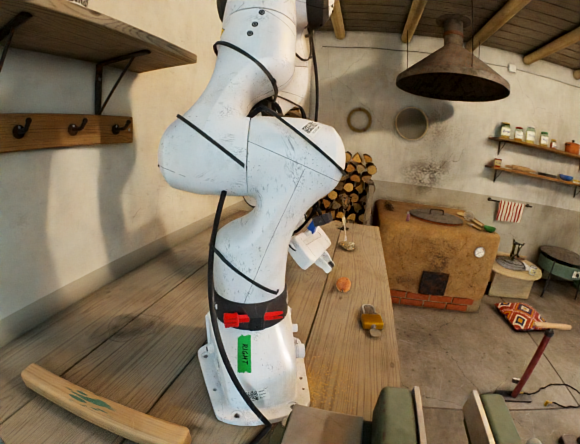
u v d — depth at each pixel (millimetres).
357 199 2449
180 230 939
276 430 292
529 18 1359
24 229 394
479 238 1810
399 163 2710
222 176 318
